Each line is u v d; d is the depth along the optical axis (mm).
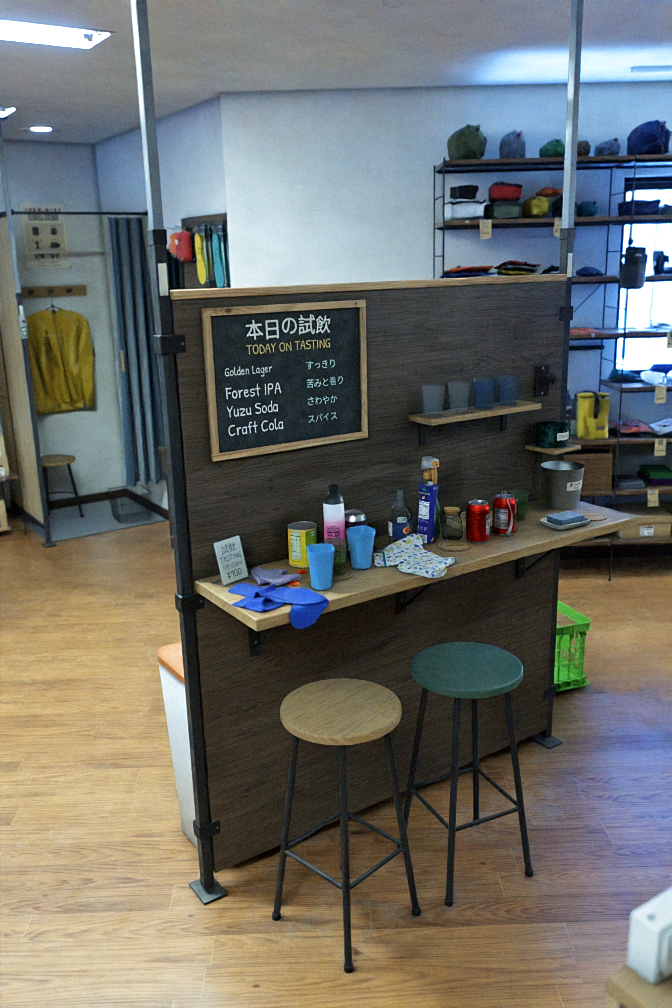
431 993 2073
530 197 4350
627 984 1011
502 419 2653
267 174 4443
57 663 3872
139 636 4132
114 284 5412
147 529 5823
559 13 3103
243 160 4423
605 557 5030
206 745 2309
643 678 3585
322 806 2584
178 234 4773
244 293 2091
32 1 2795
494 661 2373
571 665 3598
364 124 4390
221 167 4566
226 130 4384
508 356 2619
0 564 5207
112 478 6568
